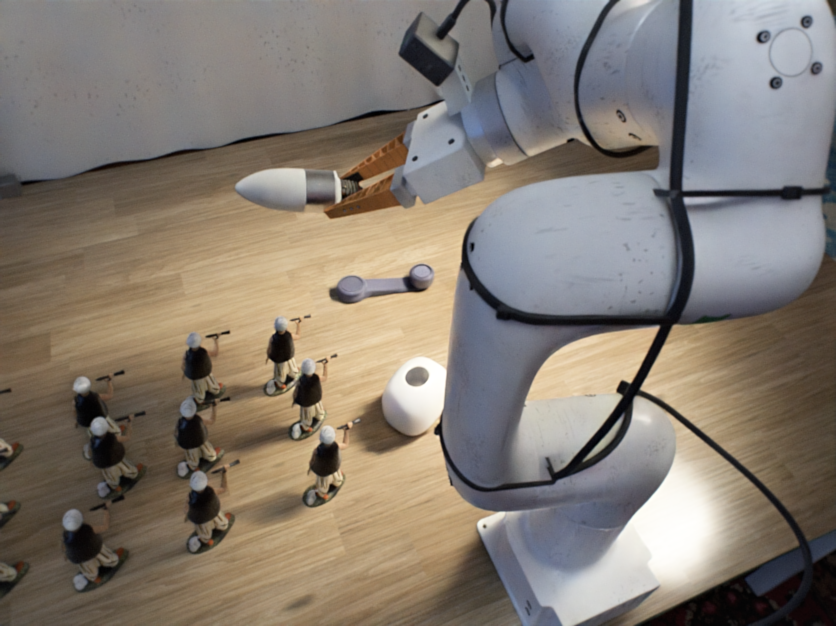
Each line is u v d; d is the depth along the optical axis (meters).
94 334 0.831
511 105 0.480
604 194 0.271
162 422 0.742
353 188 0.608
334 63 1.103
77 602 0.606
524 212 0.270
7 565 0.598
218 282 0.900
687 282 0.259
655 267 0.266
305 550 0.643
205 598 0.610
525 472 0.408
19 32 0.889
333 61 1.099
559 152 1.136
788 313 0.877
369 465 0.709
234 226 0.983
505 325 0.281
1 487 0.684
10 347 0.814
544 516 0.530
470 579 0.626
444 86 0.494
